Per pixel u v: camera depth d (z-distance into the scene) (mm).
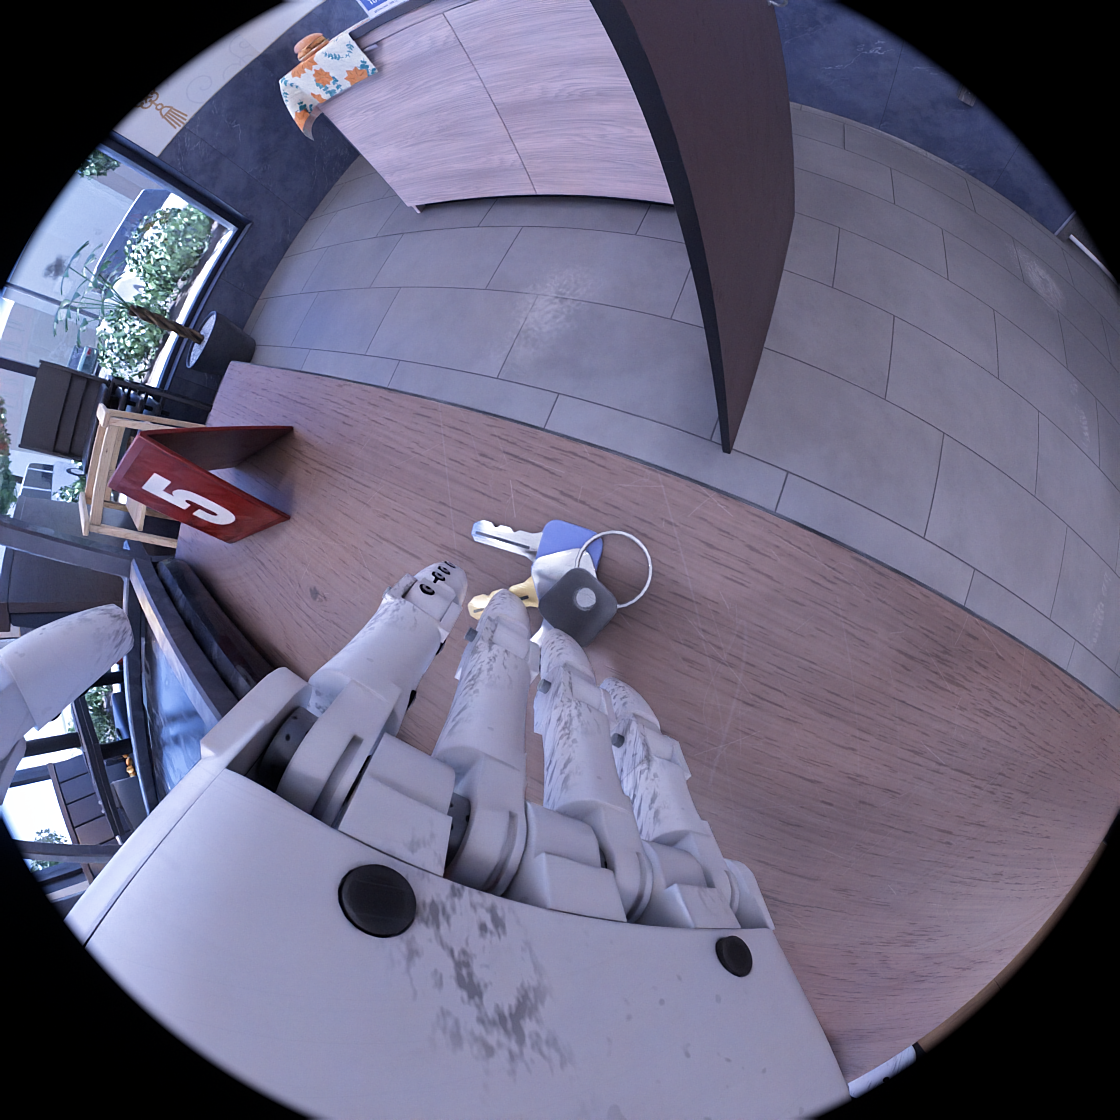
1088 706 57
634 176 750
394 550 155
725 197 281
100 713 2511
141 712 209
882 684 100
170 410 1327
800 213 755
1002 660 83
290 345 1328
